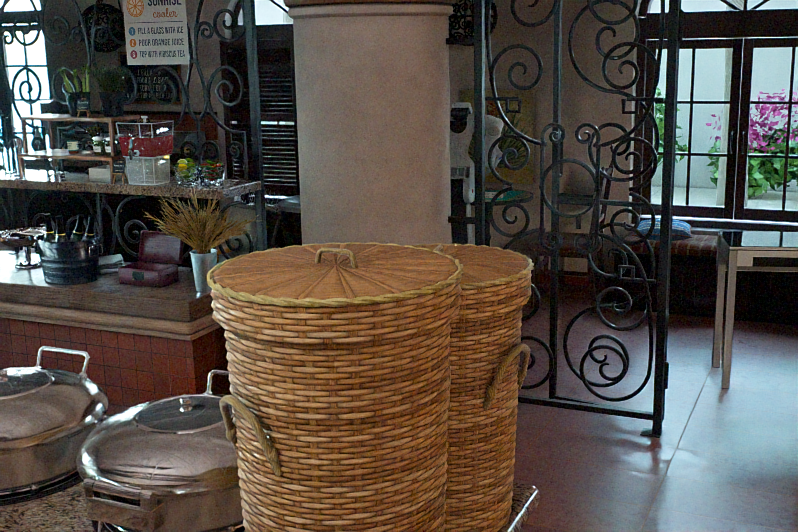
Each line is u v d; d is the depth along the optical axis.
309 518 1.391
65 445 2.055
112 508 1.761
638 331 6.228
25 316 5.212
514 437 1.846
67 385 2.130
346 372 1.332
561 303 6.925
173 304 4.805
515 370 1.791
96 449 1.838
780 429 4.636
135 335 4.973
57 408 2.038
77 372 5.191
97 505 1.775
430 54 4.506
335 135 4.503
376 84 4.415
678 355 5.743
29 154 5.391
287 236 7.028
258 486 1.428
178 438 1.816
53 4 8.728
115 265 5.414
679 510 3.864
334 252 1.462
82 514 1.937
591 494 4.014
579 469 4.250
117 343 5.034
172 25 5.223
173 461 1.767
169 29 5.236
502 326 1.726
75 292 5.051
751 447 4.440
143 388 5.026
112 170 5.180
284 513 1.404
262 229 5.254
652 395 5.110
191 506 1.782
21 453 1.989
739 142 6.733
